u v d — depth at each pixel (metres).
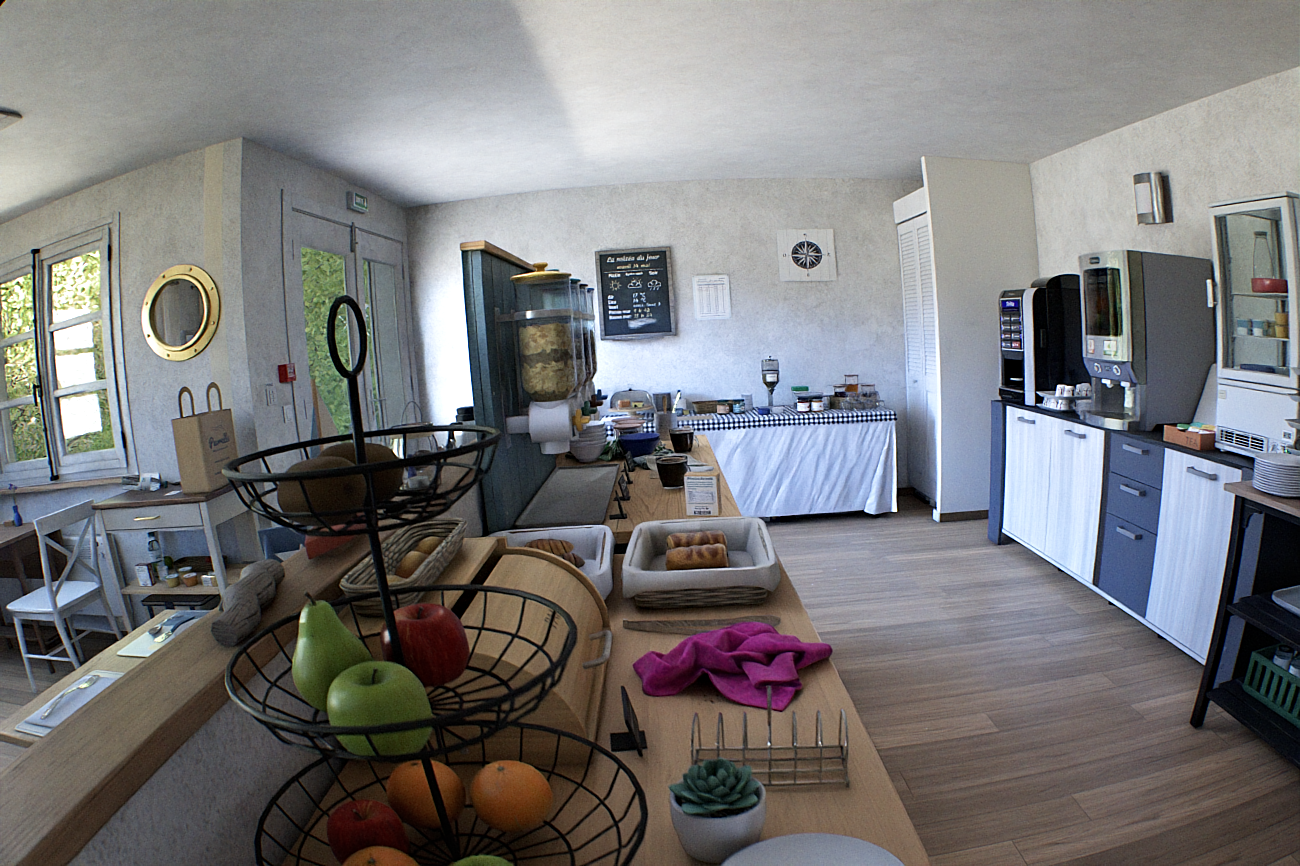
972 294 4.170
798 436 4.516
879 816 0.633
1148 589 2.481
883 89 2.728
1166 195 2.688
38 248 2.504
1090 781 1.721
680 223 4.786
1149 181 2.690
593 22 1.969
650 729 0.838
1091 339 2.788
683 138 3.587
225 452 2.610
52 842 0.290
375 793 0.698
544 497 1.945
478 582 1.100
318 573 0.840
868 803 0.657
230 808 0.525
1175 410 2.599
